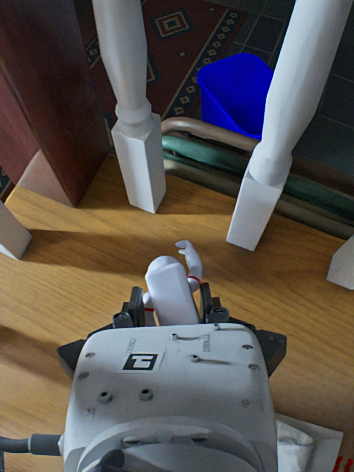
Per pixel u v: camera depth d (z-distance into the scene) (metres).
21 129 0.298
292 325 0.369
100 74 1.769
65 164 0.362
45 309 0.379
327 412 0.334
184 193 0.429
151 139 0.314
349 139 1.610
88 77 0.338
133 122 0.287
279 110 0.213
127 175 0.364
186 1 2.001
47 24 0.252
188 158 0.630
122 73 0.239
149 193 0.379
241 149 0.632
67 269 0.396
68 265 0.397
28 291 0.386
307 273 0.390
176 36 1.873
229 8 1.972
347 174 0.545
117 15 0.199
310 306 0.376
